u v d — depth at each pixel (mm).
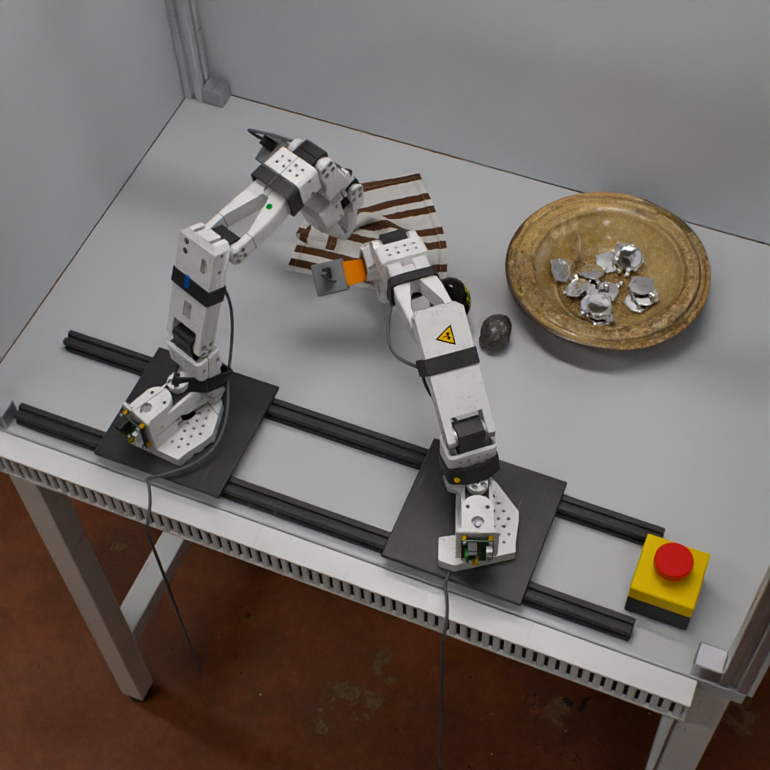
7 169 1483
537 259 1618
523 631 1388
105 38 1596
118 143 1706
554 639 1382
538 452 1507
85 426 1515
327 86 1757
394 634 2364
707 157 1598
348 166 1765
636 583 1353
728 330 1599
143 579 2190
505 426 1528
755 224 1655
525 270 1590
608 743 2244
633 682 1354
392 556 1407
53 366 1589
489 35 1579
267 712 2287
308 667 2332
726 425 1523
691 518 1456
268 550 1447
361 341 1601
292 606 2398
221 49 1780
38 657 2353
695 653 1367
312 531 1456
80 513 2516
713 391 1550
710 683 1350
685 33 1467
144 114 1748
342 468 1501
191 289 1365
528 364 1577
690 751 1533
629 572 1420
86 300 1645
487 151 1737
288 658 2342
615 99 1582
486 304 1629
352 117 1786
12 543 2483
